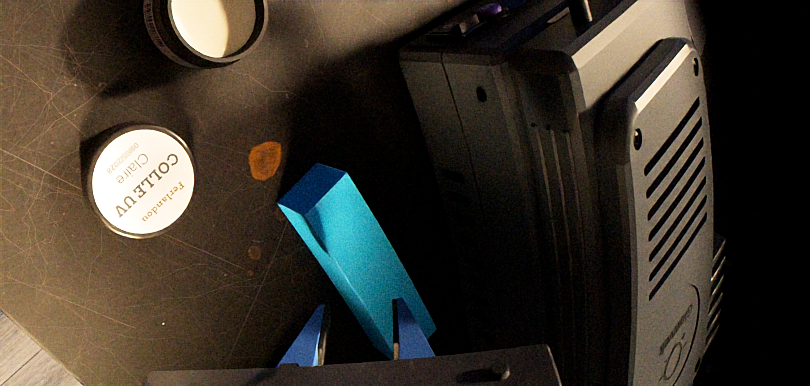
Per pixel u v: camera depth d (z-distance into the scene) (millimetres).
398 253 265
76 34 235
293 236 258
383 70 245
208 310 263
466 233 239
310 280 264
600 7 147
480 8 204
